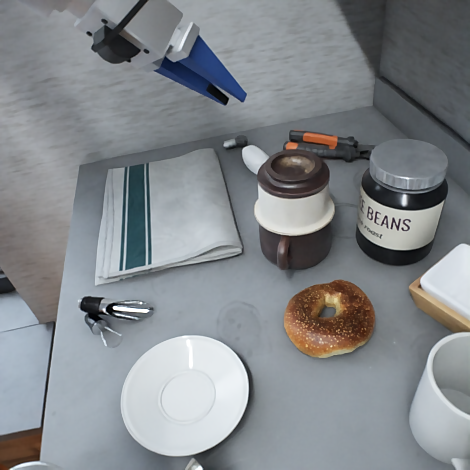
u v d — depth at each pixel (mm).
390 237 488
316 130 792
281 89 805
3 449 941
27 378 976
